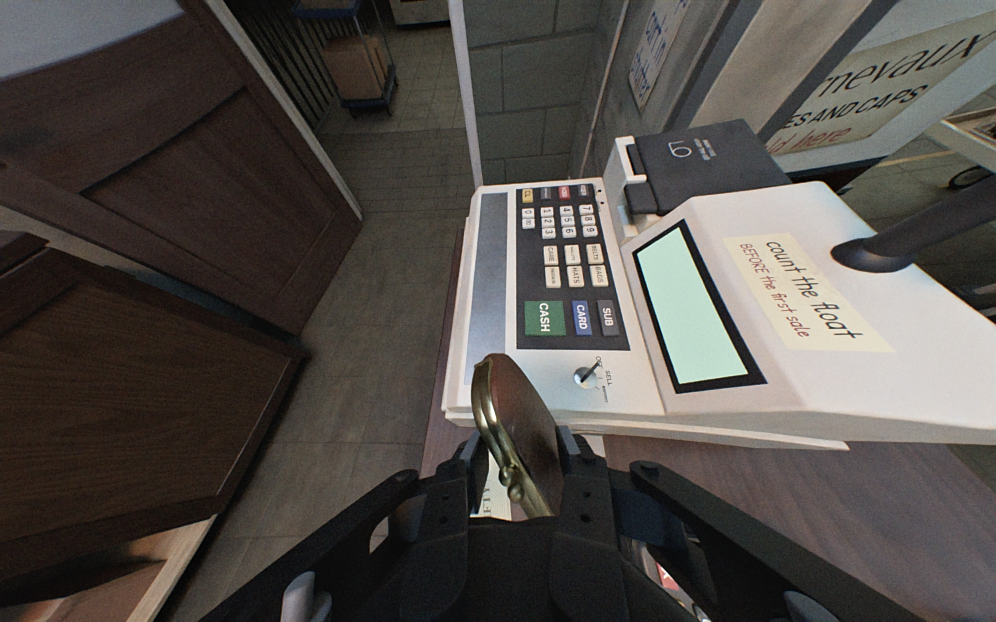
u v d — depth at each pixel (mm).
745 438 302
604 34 1046
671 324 277
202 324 1059
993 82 1066
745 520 68
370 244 1997
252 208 1357
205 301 1411
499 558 62
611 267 356
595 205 417
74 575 1082
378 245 1984
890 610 53
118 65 1020
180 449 1023
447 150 2535
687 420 273
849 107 1067
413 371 1455
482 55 1230
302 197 1600
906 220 221
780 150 1163
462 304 363
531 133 1475
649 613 50
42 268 793
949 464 367
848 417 199
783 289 235
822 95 1031
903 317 218
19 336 775
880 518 346
